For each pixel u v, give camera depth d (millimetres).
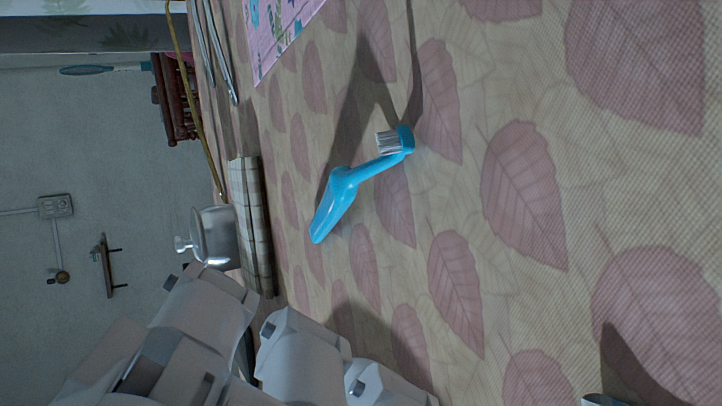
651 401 144
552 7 156
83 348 4055
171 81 2652
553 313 174
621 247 146
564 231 164
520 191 180
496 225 194
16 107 3917
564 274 167
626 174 141
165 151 4236
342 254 344
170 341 78
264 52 440
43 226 3971
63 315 4013
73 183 4033
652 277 138
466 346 224
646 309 141
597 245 153
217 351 79
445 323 237
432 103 222
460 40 198
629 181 140
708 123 119
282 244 481
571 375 170
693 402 132
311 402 81
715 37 115
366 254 308
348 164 314
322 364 100
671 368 137
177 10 1379
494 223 195
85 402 54
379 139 229
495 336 204
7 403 3900
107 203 4106
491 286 202
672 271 133
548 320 176
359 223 311
